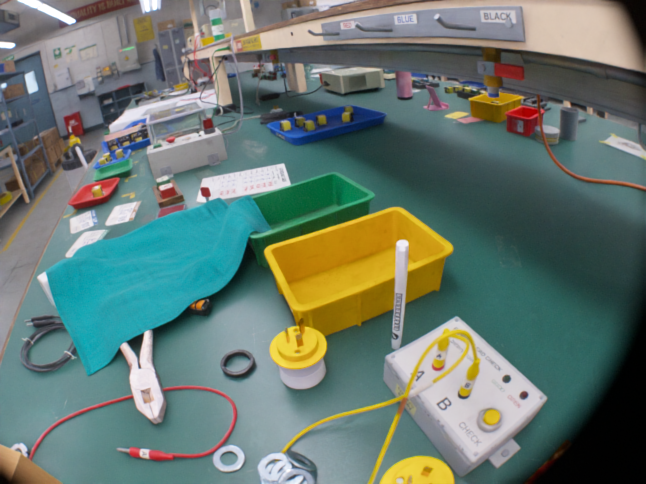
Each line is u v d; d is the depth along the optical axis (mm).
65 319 428
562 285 327
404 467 168
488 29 256
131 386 310
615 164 548
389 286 367
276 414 285
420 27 345
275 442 255
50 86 6809
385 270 456
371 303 370
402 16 367
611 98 272
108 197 884
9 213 3282
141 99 2933
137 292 462
